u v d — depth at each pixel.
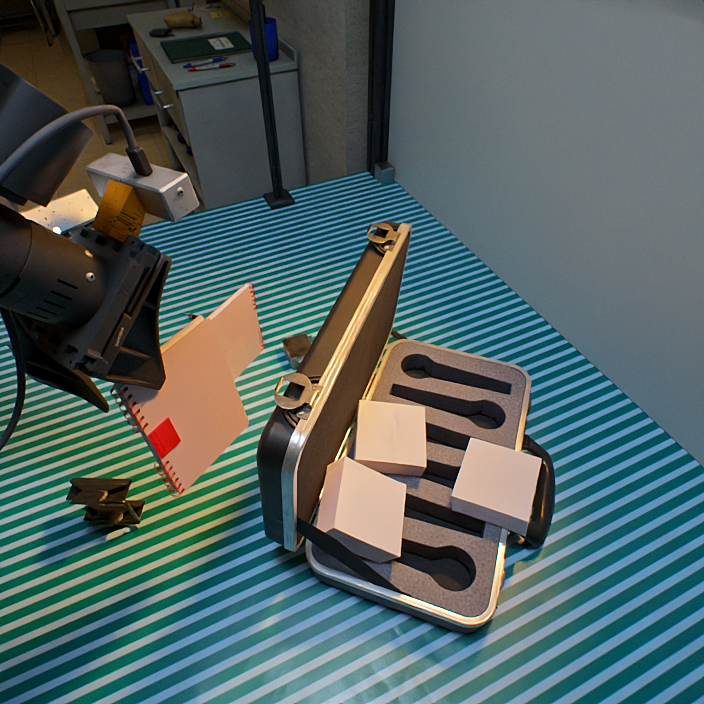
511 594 0.632
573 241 0.833
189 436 0.494
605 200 0.752
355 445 0.689
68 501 0.724
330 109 1.515
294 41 1.594
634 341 0.786
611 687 0.565
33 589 0.644
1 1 4.834
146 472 0.754
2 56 4.374
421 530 0.635
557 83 0.762
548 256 0.896
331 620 0.615
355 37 1.307
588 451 0.767
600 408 0.820
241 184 1.784
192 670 0.582
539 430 0.794
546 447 0.773
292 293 1.020
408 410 0.708
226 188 1.770
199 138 1.621
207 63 1.584
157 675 0.579
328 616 0.618
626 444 0.775
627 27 0.640
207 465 0.528
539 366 0.882
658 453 0.763
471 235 1.085
